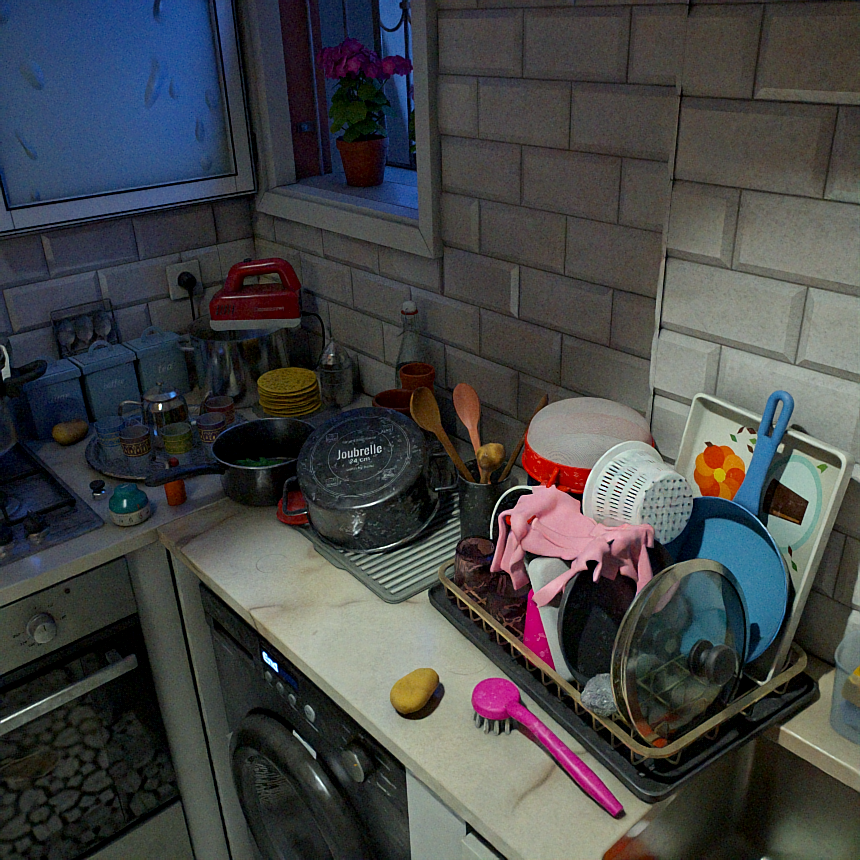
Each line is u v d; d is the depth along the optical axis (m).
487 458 1.251
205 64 1.829
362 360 1.942
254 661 1.462
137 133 1.785
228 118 1.883
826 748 1.010
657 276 1.268
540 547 1.066
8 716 1.361
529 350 1.522
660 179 1.212
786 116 0.952
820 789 1.031
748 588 1.087
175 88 1.805
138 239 1.945
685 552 1.169
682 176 1.077
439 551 1.390
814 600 1.127
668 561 1.091
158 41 1.753
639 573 1.062
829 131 0.928
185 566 1.543
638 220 1.262
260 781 1.618
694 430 1.148
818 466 1.013
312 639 1.211
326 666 1.161
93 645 1.479
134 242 1.942
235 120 1.896
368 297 1.843
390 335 1.826
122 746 1.589
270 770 1.602
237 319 1.890
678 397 1.189
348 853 1.329
